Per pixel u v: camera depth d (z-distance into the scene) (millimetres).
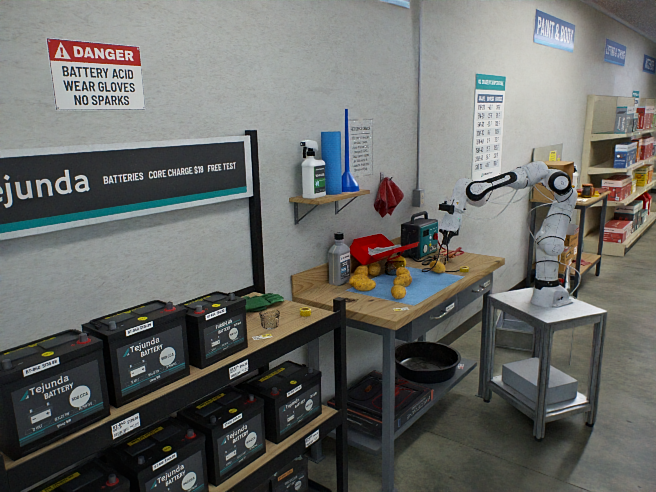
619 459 2670
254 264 2274
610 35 6656
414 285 2633
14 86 1482
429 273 2824
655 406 3137
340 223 2753
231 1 2026
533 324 2759
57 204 1578
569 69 5502
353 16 2614
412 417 2709
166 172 1855
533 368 3087
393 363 2320
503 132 4323
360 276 2606
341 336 2060
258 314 2042
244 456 1797
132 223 1822
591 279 5499
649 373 3528
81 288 1710
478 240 4210
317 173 2368
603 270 5796
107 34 1668
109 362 1370
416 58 3125
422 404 2787
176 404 1475
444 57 3388
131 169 1750
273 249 2385
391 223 3147
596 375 2870
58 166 1566
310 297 2496
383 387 2347
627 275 5605
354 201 2825
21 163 1486
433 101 3351
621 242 6308
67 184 1593
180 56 1883
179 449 1568
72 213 1616
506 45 4139
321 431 2038
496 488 2483
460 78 3600
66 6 1562
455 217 2826
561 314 2765
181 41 1878
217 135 2057
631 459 2668
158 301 1571
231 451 1745
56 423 1254
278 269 2429
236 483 1712
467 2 3536
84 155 1622
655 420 2996
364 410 2647
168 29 1832
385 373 2325
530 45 4542
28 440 1207
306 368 2105
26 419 1197
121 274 1814
